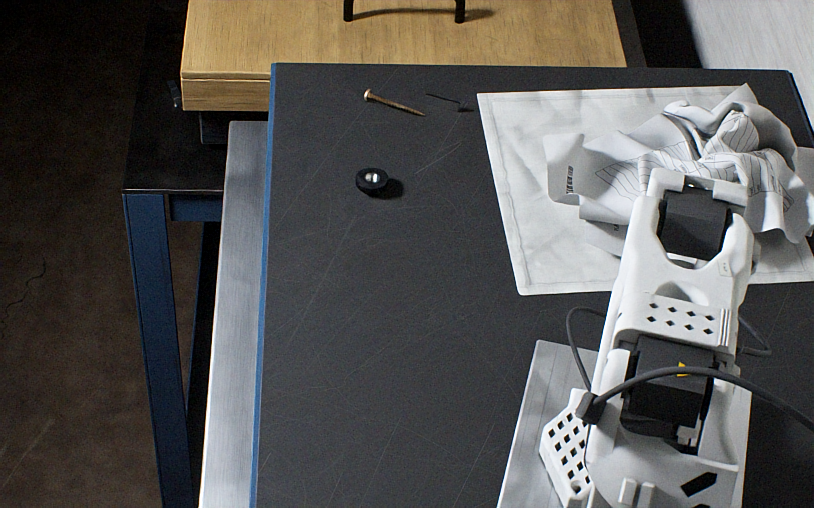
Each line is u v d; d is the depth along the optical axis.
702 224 0.705
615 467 0.599
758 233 1.084
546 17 1.429
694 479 0.595
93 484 2.107
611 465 0.599
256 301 1.052
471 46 1.389
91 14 2.930
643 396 0.599
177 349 1.550
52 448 2.150
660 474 0.594
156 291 1.485
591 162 1.131
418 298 1.022
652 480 0.595
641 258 0.672
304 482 0.904
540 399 0.937
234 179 1.146
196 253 2.455
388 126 1.156
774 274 1.053
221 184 1.395
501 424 0.944
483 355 0.986
